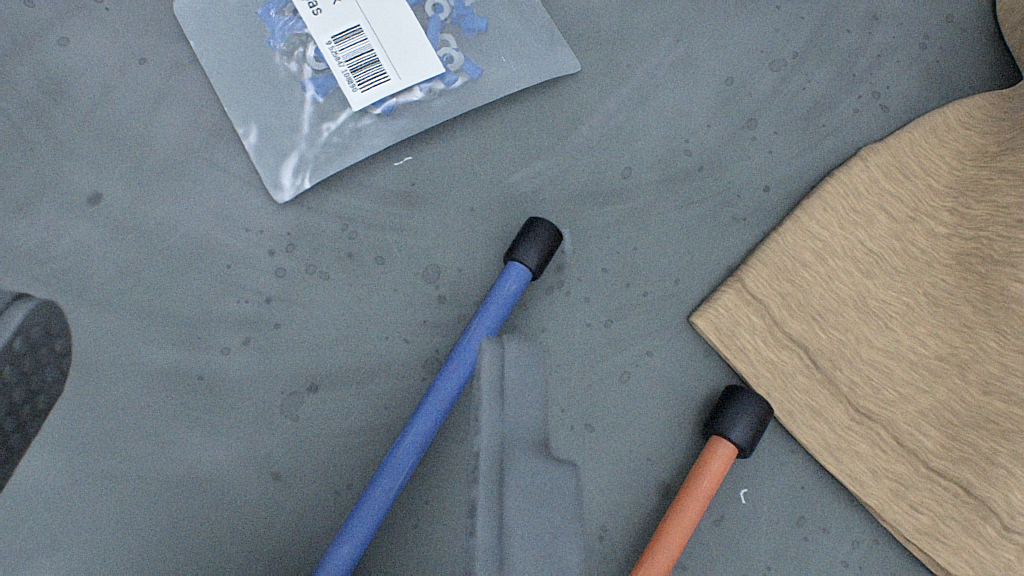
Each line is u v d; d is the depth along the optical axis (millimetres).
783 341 233
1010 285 223
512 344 124
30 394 121
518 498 101
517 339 125
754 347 231
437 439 217
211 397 212
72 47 237
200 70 241
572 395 225
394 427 216
